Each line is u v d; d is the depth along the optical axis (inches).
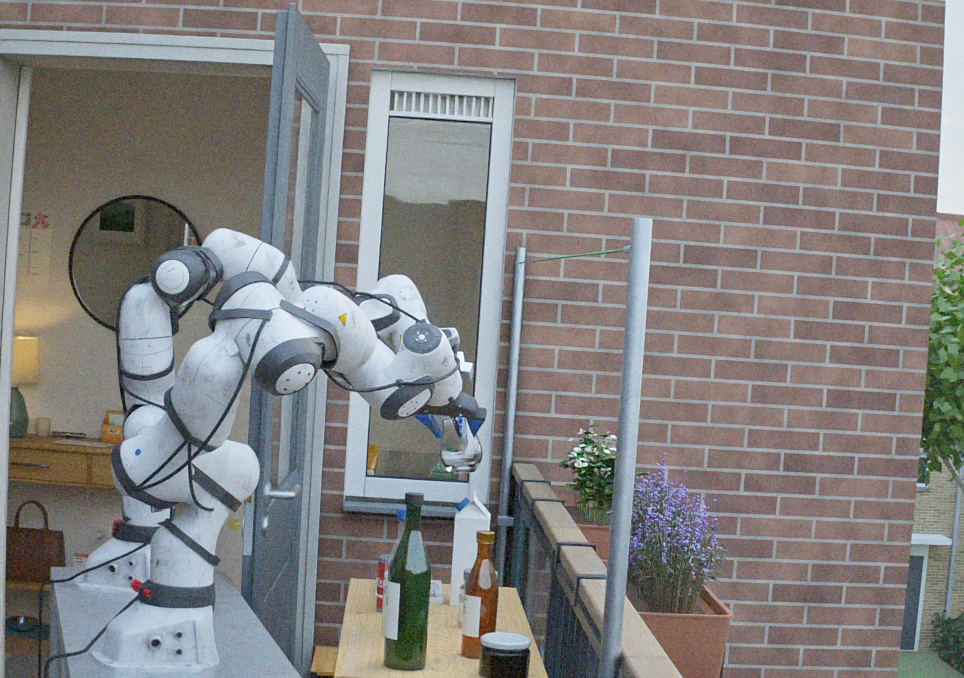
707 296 172.63
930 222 173.74
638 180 171.60
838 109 172.53
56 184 249.06
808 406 173.87
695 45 171.27
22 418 243.02
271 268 125.34
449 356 111.34
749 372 173.30
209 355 96.50
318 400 170.15
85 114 248.81
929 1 172.58
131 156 249.59
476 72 170.03
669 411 172.98
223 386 96.90
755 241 172.66
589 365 172.23
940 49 172.91
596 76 170.81
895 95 172.84
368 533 171.68
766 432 173.73
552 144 170.88
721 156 172.01
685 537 104.00
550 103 170.66
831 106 172.47
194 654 103.20
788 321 173.29
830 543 174.76
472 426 119.86
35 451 239.57
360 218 170.05
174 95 249.53
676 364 172.78
